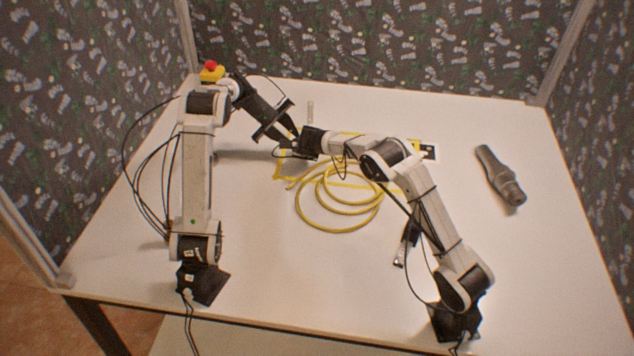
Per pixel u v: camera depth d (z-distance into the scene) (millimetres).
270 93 1491
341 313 910
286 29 1426
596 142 1099
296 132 1204
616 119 1025
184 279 876
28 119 841
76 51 955
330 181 1189
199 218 845
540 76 1399
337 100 1465
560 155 1275
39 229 907
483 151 1228
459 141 1316
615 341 872
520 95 1457
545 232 1069
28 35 816
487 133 1345
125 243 1033
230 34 1471
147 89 1286
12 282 1953
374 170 809
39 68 853
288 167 1227
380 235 1057
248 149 1281
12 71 789
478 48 1368
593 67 1157
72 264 990
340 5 1342
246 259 1004
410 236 1019
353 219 1093
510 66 1392
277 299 931
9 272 1990
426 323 895
